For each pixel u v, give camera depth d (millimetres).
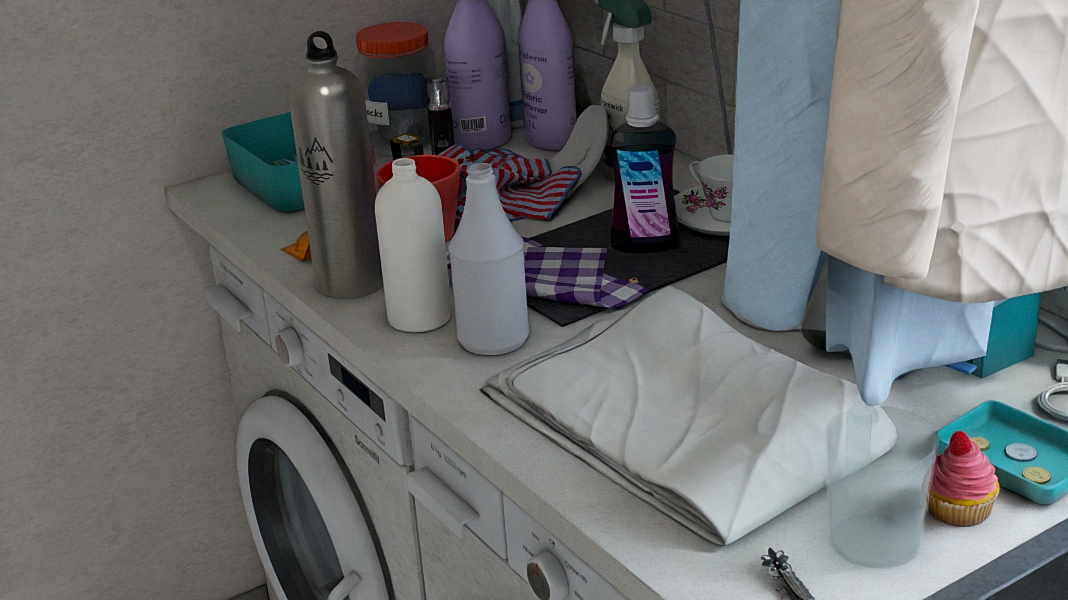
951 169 976
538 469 1383
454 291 1577
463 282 1552
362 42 2094
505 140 2166
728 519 1256
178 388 2236
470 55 2075
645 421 1415
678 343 1493
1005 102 966
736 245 1102
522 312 1582
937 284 1012
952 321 1200
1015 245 1033
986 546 1237
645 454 1367
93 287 2096
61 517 2202
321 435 1983
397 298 1629
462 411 1487
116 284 2114
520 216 1920
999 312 1458
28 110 1950
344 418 1855
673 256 1778
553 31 2050
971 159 976
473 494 1563
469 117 2117
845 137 929
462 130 2128
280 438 1961
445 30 2274
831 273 1125
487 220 1528
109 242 2085
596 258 1782
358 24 2184
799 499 1292
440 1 2250
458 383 1539
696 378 1453
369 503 1872
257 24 2092
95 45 1970
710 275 1734
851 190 940
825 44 974
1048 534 1243
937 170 925
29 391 2098
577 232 1859
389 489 1793
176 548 2341
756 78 1039
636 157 1728
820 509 1299
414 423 1646
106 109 2011
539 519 1357
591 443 1397
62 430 2150
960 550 1234
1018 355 1503
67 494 2194
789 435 1324
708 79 1991
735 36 1915
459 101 2107
